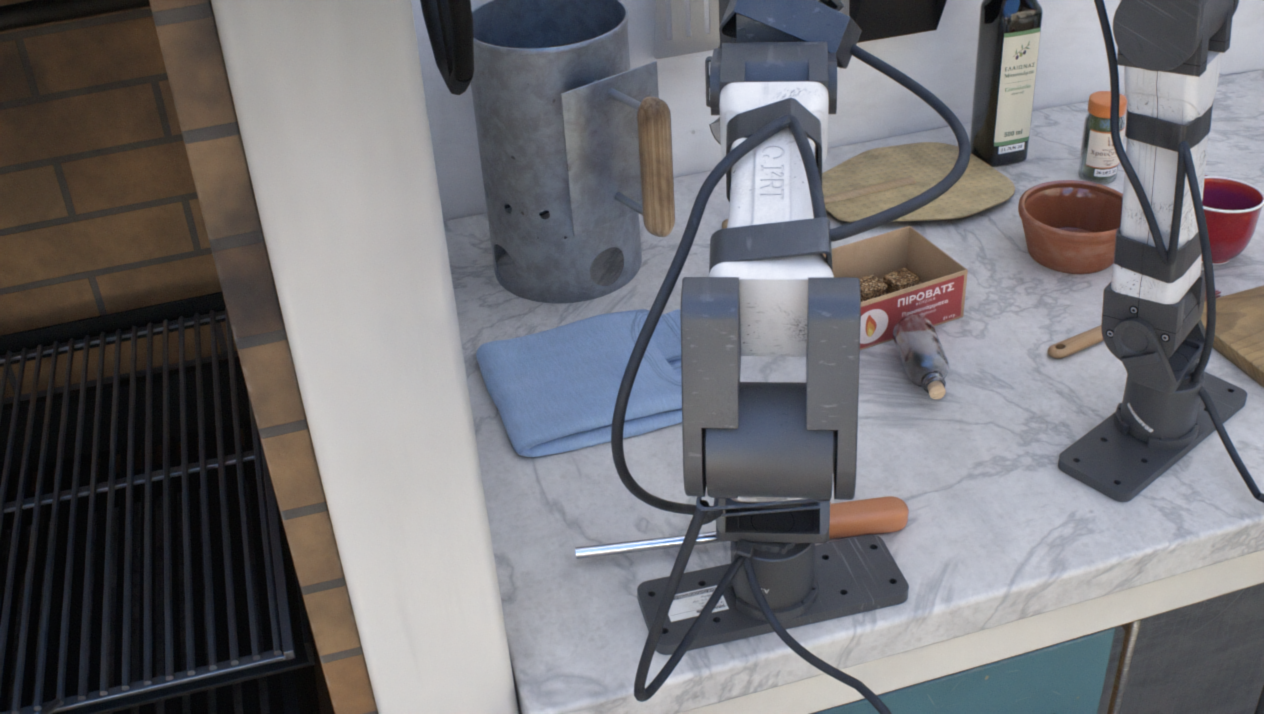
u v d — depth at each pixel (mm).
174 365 1477
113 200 1359
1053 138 1652
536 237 1368
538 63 1261
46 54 1265
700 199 758
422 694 956
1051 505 1104
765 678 1003
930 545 1075
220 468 1169
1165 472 1128
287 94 701
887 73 863
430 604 913
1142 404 1129
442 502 870
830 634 1003
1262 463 1128
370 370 803
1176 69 973
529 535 1115
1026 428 1189
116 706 959
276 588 1040
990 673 1133
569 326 1333
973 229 1481
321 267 759
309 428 821
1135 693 1391
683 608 1020
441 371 817
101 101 1303
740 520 998
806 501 748
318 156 724
